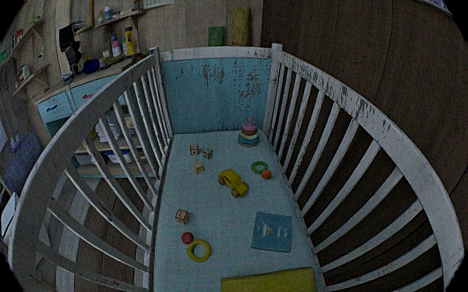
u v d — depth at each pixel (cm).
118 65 68.5
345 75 36.8
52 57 67.8
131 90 77.5
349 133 33.7
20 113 67.6
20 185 64.8
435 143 12.9
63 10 44.6
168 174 68.6
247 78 79.7
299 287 32.1
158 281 35.6
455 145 7.6
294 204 65.6
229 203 58.2
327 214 42.6
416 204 14.5
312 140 58.4
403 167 18.4
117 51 83.7
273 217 52.4
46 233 55.6
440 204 8.7
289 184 70.6
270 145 94.8
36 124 98.5
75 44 61.2
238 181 59.8
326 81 39.5
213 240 47.4
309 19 46.0
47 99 56.6
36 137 106.4
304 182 57.2
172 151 80.6
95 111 26.9
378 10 17.8
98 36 78.1
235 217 54.2
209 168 71.2
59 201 84.9
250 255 44.0
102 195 100.3
